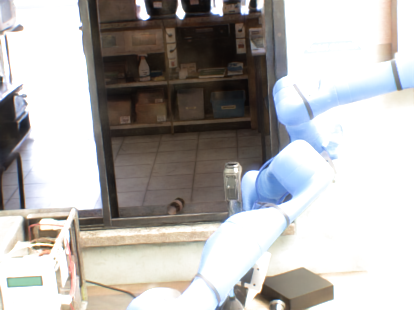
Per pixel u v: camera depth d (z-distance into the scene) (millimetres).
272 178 1765
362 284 2243
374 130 3472
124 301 2242
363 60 2170
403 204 3554
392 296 3668
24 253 1904
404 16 3202
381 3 3333
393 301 3674
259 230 1555
